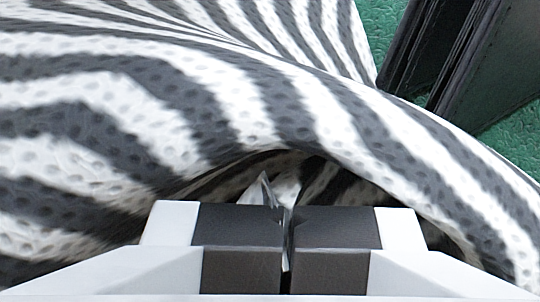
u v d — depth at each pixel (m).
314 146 0.131
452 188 0.139
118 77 0.129
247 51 0.141
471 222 0.139
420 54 0.199
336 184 0.153
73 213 0.127
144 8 0.157
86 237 0.131
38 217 0.126
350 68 0.199
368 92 0.141
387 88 0.207
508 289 0.110
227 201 0.156
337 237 0.122
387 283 0.117
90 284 0.102
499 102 0.206
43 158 0.125
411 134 0.137
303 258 0.118
